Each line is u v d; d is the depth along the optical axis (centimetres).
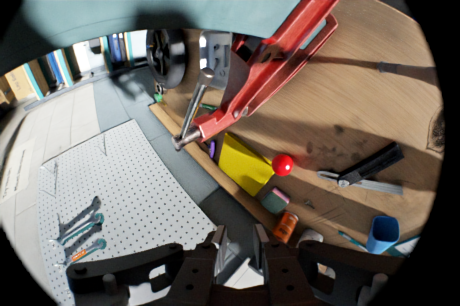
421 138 6.6
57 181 34.6
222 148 45.6
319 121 20.8
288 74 18.6
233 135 40.6
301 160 26.8
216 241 6.8
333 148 20.2
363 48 10.6
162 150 59.9
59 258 16.7
